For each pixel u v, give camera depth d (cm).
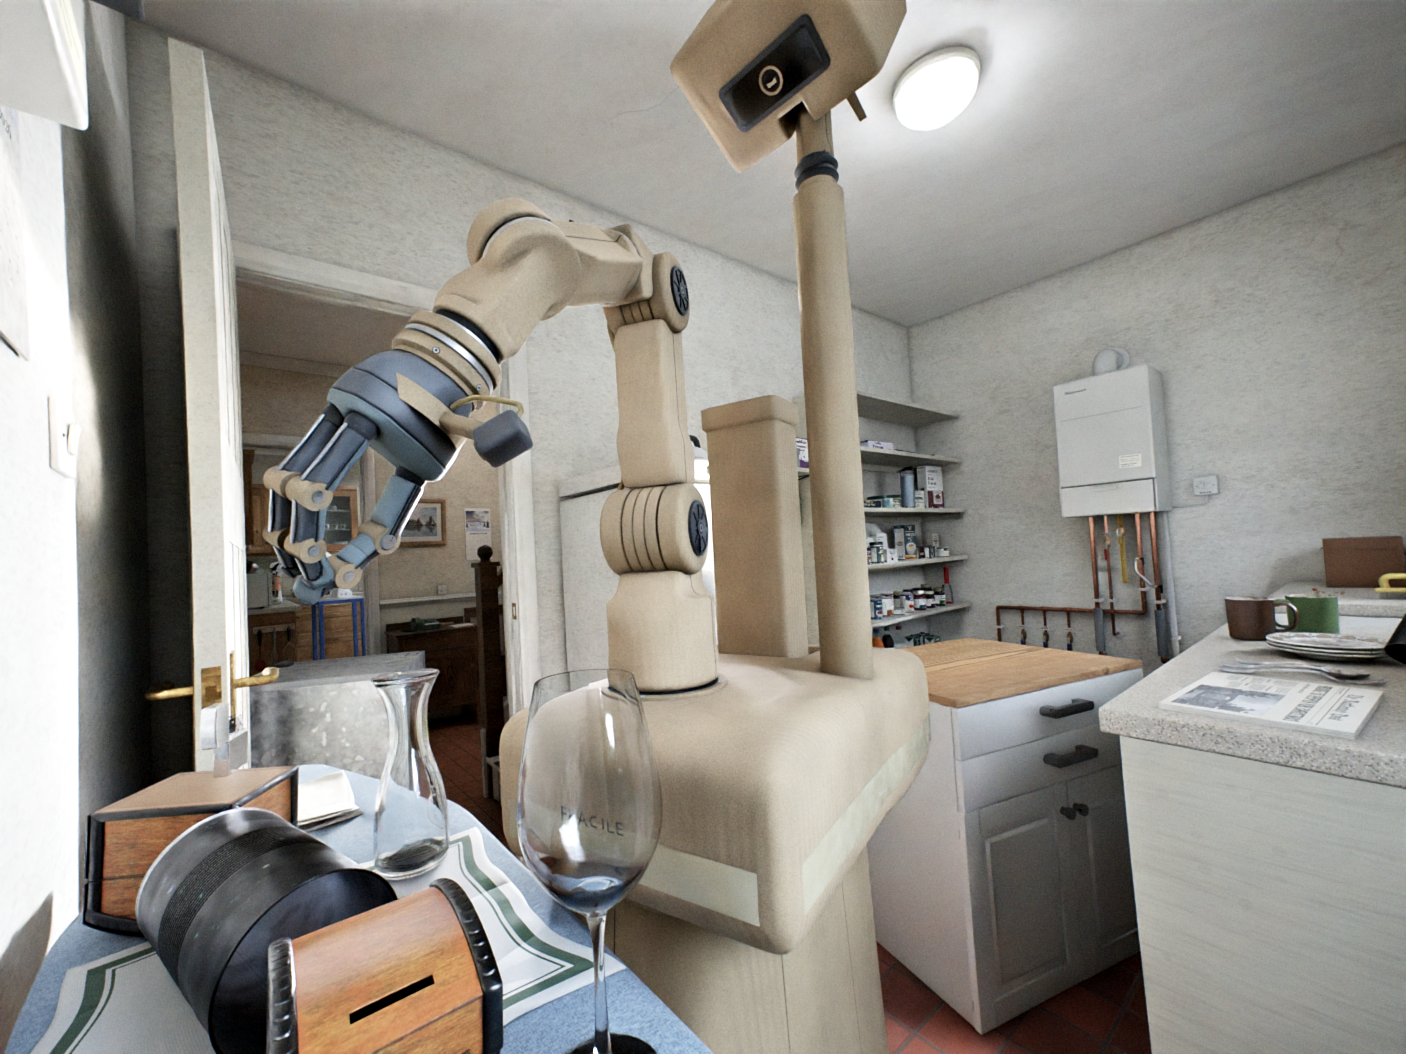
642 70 173.9
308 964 28.4
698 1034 42.8
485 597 291.0
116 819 48.4
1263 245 263.7
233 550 112.8
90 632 84.4
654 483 54.4
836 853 41.5
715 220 254.6
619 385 54.7
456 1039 27.2
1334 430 248.3
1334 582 229.3
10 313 54.6
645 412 53.8
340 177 179.8
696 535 53.4
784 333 312.6
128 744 113.7
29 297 63.0
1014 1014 141.0
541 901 49.7
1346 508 246.1
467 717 440.8
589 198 233.9
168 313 152.3
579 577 206.3
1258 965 77.9
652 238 257.9
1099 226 278.9
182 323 152.3
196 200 93.1
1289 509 258.3
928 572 389.2
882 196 243.7
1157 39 176.2
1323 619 134.2
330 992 26.9
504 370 211.8
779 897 35.4
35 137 68.0
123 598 111.1
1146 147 224.3
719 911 37.4
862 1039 58.8
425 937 30.1
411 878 54.4
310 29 156.8
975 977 137.1
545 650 213.8
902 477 341.2
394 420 30.0
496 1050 28.1
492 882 52.7
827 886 40.0
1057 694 154.3
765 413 68.2
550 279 36.7
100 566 92.0
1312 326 252.7
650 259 52.4
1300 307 255.3
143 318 149.2
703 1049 34.3
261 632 453.2
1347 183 245.3
